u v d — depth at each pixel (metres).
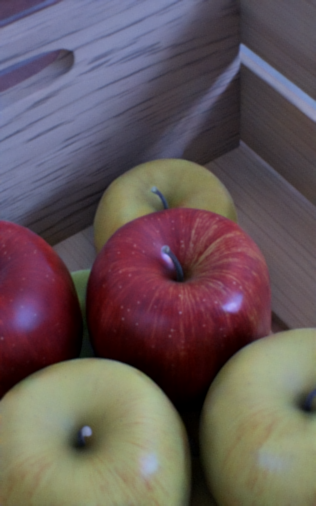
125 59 0.470
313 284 0.502
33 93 0.451
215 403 0.325
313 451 0.302
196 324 0.344
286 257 0.515
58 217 0.516
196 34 0.488
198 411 0.390
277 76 1.236
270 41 0.487
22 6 1.378
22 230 0.373
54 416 0.321
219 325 0.346
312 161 0.510
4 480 0.309
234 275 0.353
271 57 0.494
